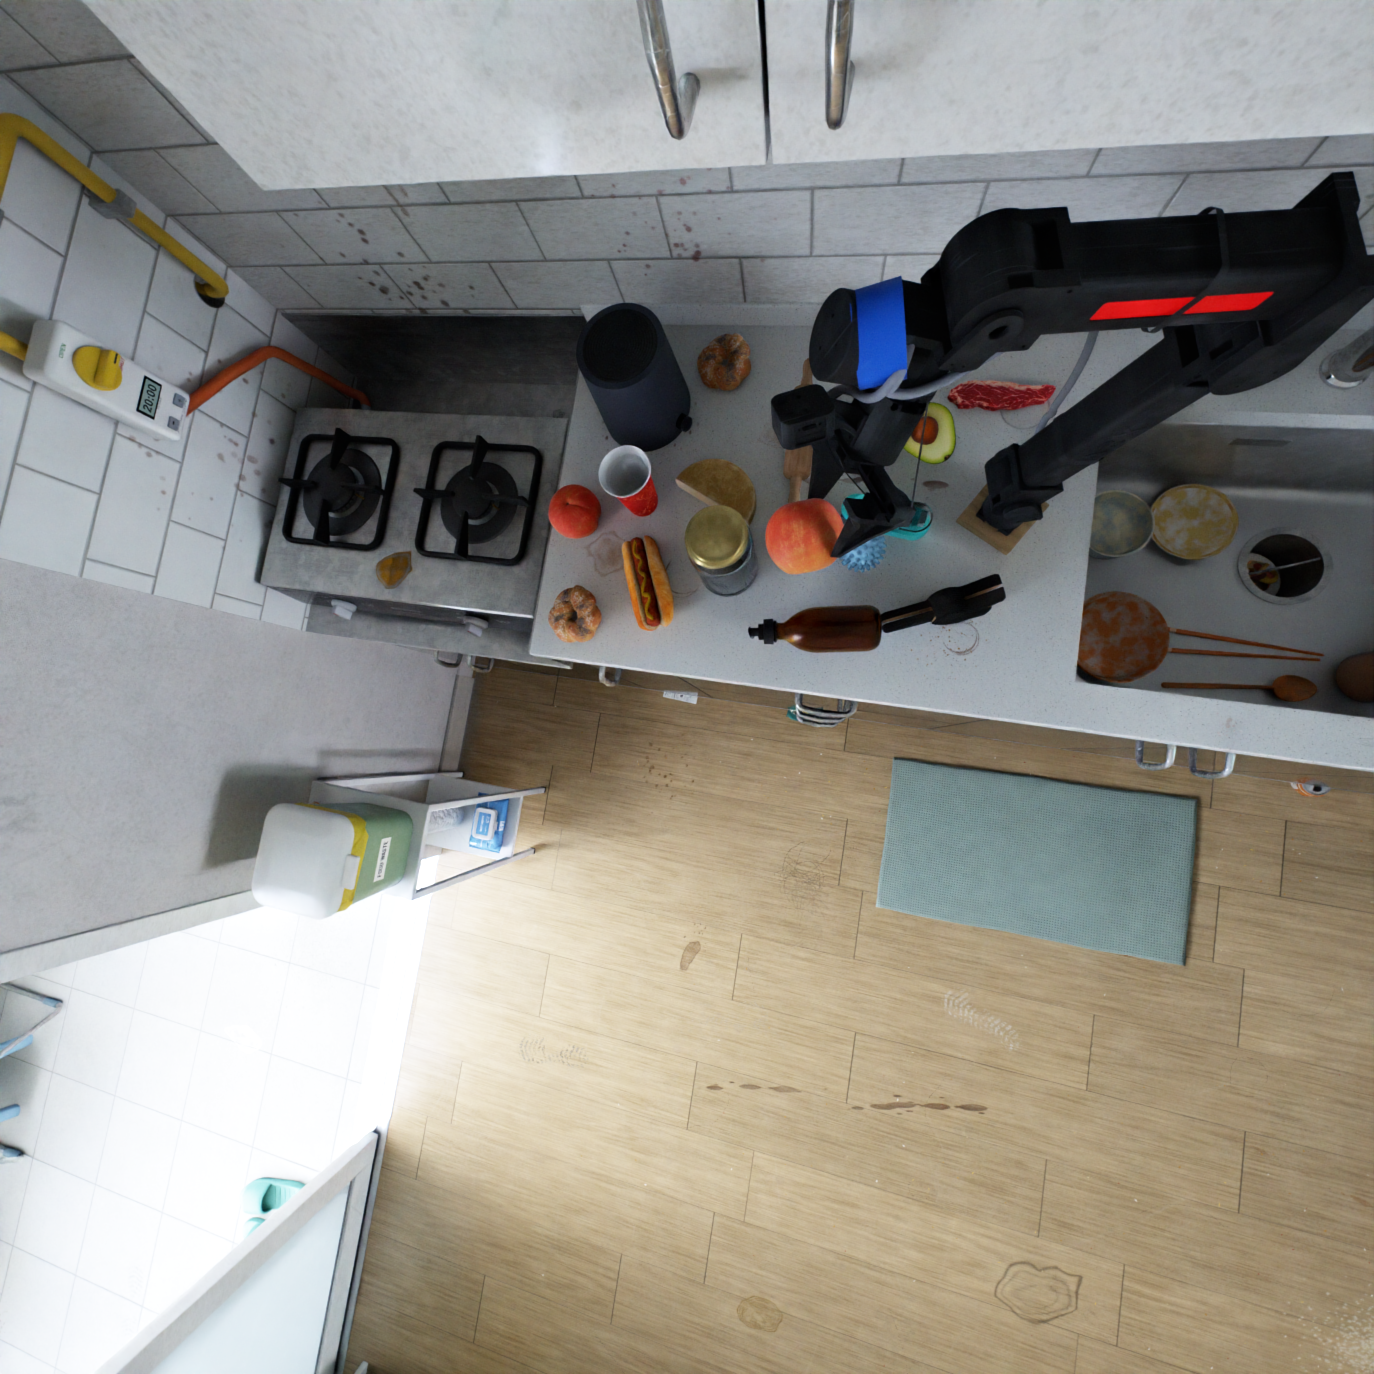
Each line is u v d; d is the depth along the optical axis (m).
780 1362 1.560
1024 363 0.862
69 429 0.843
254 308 1.075
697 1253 1.629
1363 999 1.396
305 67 0.349
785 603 0.895
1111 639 0.971
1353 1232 1.355
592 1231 1.691
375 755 1.558
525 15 0.305
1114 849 1.527
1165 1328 1.405
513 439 1.059
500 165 0.393
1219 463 0.918
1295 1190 1.384
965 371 0.444
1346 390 0.776
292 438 1.159
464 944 1.859
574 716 1.866
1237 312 0.420
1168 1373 1.395
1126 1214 1.444
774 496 0.916
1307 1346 1.350
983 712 0.823
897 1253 1.533
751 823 1.722
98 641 0.921
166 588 0.996
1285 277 0.391
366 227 0.881
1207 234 0.389
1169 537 0.974
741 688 1.210
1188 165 0.619
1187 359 0.500
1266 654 0.934
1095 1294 1.439
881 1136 1.568
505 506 1.047
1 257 0.753
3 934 0.857
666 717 1.806
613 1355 1.645
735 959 1.691
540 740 1.880
